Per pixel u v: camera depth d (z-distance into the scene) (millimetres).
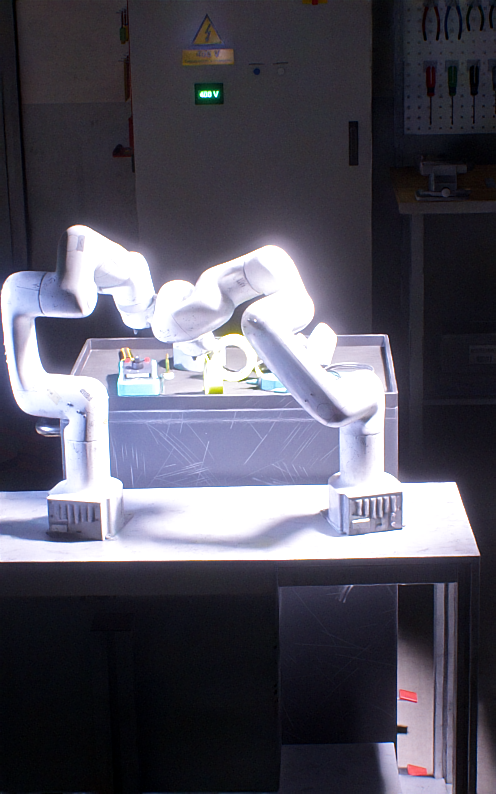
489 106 6286
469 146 6384
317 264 6037
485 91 6272
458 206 5710
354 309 6077
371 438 3179
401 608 4797
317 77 5855
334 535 3182
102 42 6327
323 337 3733
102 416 3182
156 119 5915
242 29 5820
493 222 6460
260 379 3555
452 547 3111
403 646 4561
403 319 6481
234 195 5979
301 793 3339
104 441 3200
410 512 3287
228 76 5865
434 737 3571
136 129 5927
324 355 3678
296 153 5930
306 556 3087
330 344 3706
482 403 5993
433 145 6388
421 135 6379
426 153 6397
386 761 3452
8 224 6485
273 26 5813
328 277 6048
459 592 3096
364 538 3164
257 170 5952
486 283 6526
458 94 6278
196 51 5845
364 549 3112
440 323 6407
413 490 3404
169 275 6067
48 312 3108
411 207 5717
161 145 5940
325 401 3080
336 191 5962
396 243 6496
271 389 3547
